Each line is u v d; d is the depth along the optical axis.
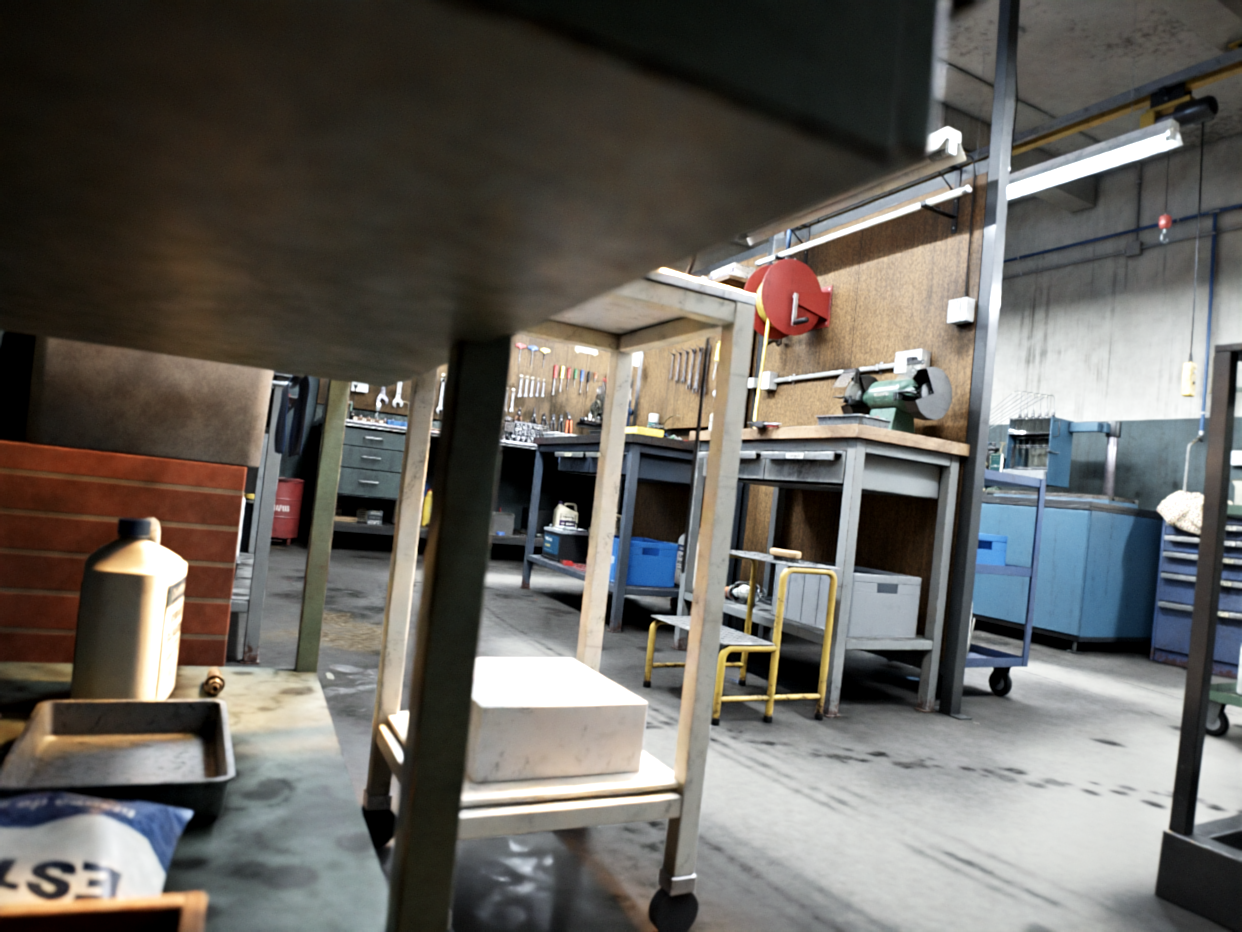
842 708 2.509
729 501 1.095
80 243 0.393
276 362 0.826
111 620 1.116
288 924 0.671
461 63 0.184
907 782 1.842
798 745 2.058
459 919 1.063
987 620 4.763
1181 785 1.330
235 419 1.594
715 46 0.186
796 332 3.270
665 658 3.010
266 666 2.235
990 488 5.149
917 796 1.751
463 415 0.567
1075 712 2.774
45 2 0.170
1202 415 4.555
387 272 0.393
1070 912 1.250
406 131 0.225
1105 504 4.295
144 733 1.059
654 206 0.264
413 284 0.413
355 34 0.175
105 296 0.538
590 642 1.398
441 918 0.566
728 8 0.188
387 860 1.203
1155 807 1.808
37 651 1.447
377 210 0.298
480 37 0.172
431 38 0.174
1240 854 1.245
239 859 0.771
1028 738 2.352
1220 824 1.384
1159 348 4.883
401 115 0.215
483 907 1.101
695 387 4.140
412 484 1.247
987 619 4.763
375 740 1.229
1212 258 4.586
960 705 2.565
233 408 1.592
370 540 6.295
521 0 0.165
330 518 1.517
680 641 3.211
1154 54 3.923
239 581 2.567
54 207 0.333
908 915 1.201
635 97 0.192
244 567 2.891
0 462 1.416
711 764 1.835
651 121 0.203
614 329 1.377
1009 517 4.688
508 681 1.142
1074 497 4.580
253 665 2.228
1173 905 1.299
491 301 0.434
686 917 1.084
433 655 0.561
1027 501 4.587
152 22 0.176
